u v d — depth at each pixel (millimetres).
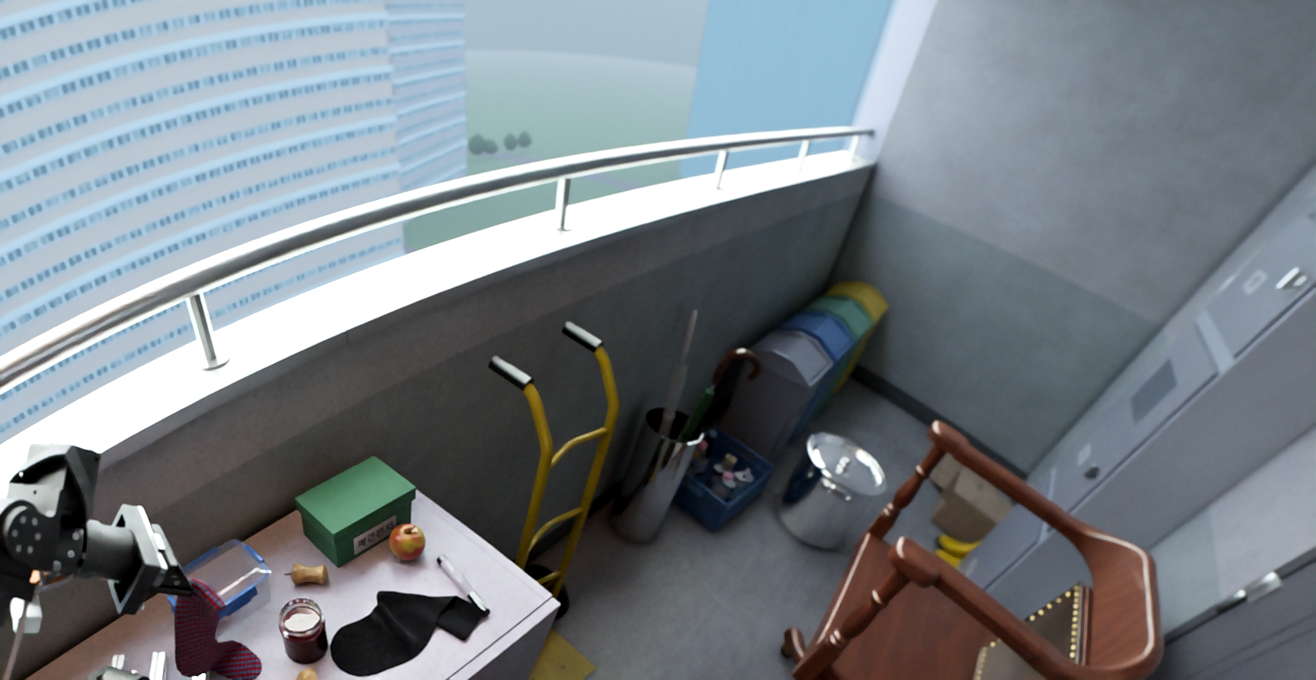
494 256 899
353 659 844
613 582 1778
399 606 871
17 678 954
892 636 914
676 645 1605
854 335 1599
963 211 1171
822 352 1517
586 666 1631
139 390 813
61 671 941
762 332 1826
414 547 883
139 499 846
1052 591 807
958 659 831
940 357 1620
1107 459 605
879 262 1649
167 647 925
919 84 1011
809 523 1614
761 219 1209
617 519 1842
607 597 1753
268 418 869
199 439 828
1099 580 519
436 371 990
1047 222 903
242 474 924
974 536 1413
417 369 961
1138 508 540
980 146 964
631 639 1653
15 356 650
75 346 677
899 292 1642
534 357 1113
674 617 1658
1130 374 836
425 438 1112
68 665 945
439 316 894
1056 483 825
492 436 1237
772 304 1697
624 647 1645
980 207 1100
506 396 1159
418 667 819
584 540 1895
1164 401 448
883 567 1005
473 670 800
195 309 738
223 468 893
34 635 912
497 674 873
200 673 827
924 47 904
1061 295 989
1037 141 780
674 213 980
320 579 912
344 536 885
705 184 1112
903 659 879
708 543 1778
